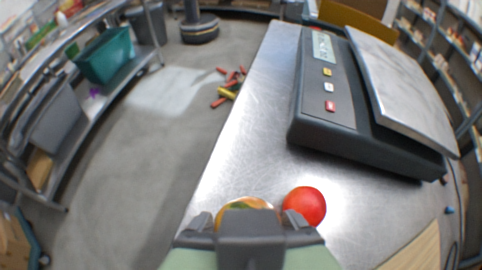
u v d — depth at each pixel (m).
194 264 0.070
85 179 1.025
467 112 0.418
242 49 1.847
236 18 2.435
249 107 0.301
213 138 1.208
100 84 1.241
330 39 0.320
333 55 0.280
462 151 0.563
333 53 0.285
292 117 0.211
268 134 0.270
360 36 0.271
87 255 0.708
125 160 1.121
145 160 1.122
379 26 0.458
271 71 0.357
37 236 0.661
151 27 1.319
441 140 0.123
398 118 0.147
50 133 0.784
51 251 0.634
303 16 0.595
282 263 0.061
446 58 0.767
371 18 0.453
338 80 0.238
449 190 0.159
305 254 0.072
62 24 0.816
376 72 0.196
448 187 0.164
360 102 0.213
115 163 1.107
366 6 0.460
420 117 0.147
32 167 0.747
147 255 0.775
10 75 0.603
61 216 0.829
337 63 0.265
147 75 1.655
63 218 0.824
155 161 1.118
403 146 0.168
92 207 0.910
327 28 0.703
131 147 1.181
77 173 1.048
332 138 0.201
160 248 0.807
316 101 0.212
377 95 0.168
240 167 0.241
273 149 0.255
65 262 0.624
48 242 0.671
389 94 0.169
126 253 0.766
